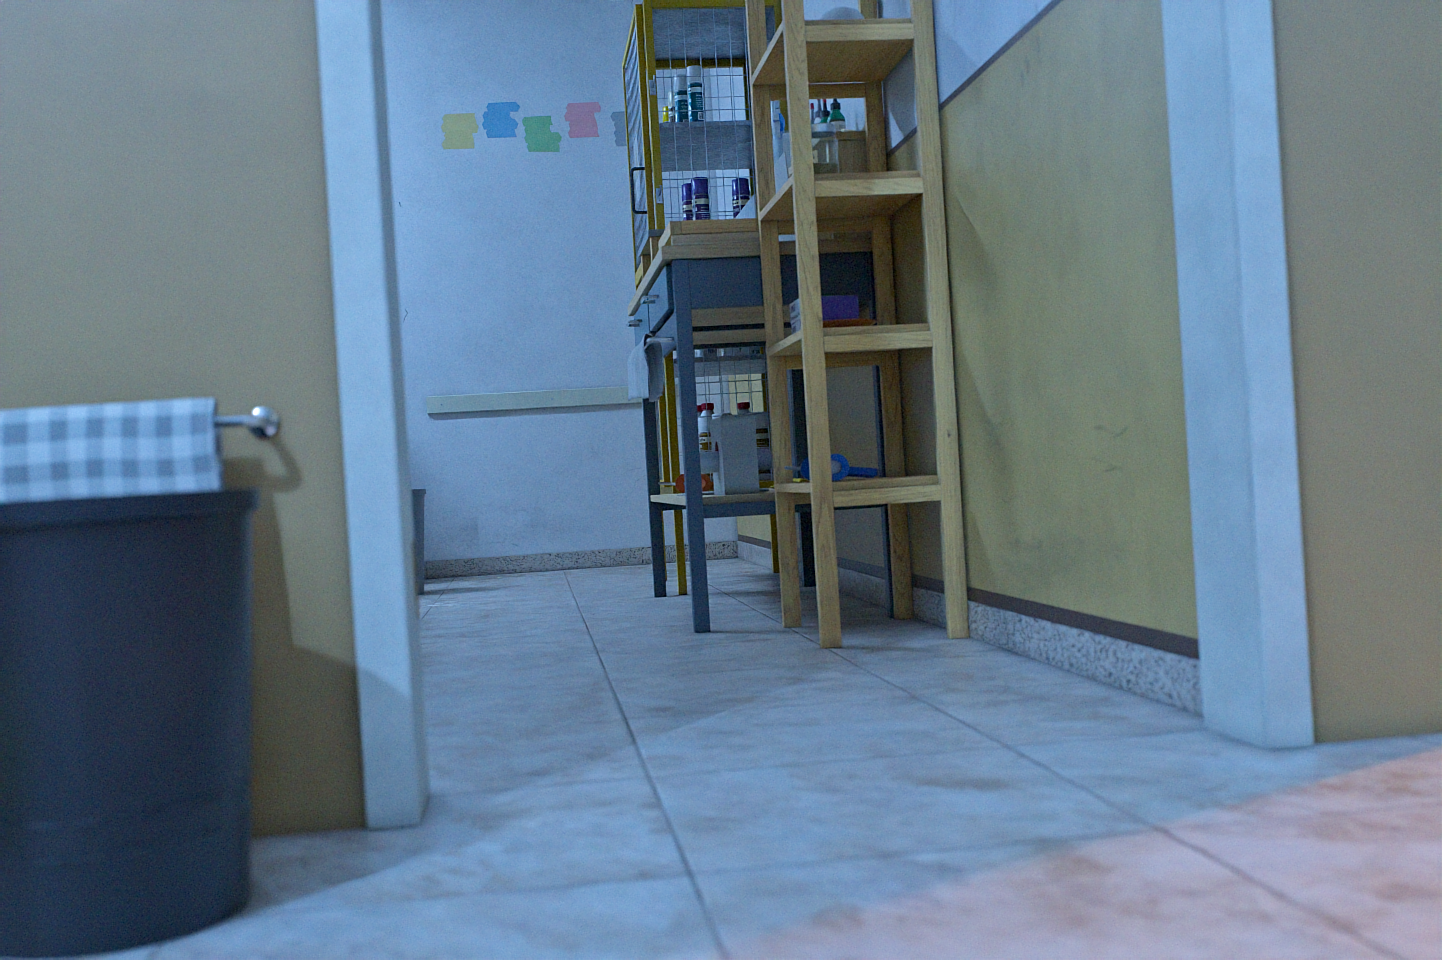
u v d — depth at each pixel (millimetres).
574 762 1833
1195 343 1773
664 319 3510
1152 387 1980
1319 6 1674
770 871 1279
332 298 1534
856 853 1321
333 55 1523
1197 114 1732
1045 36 2292
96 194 1504
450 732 2117
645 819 1503
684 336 3255
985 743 1796
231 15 1522
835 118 3422
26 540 1123
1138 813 1405
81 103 1503
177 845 1180
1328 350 1675
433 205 5888
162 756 1169
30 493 1419
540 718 2195
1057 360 2325
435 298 5888
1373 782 1473
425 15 5886
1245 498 1672
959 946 1052
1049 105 2293
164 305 1513
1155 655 2012
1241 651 1704
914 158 3072
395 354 1592
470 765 1854
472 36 5909
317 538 1532
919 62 2859
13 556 1124
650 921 1155
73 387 1501
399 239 5871
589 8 5969
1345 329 1678
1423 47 1690
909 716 2019
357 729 1536
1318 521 1673
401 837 1488
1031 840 1330
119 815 1151
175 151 1514
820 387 2833
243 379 1522
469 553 5903
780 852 1341
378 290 1528
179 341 1514
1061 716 1949
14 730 1134
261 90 1525
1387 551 1684
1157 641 2014
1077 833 1345
